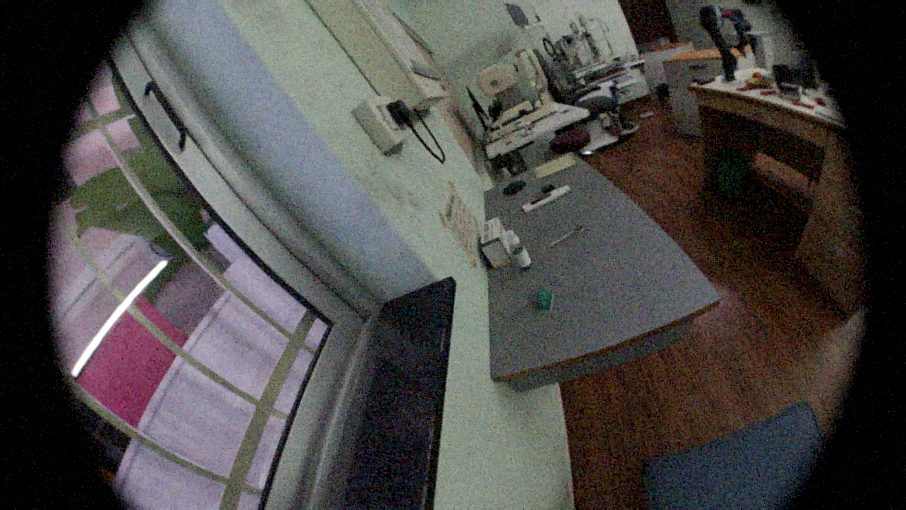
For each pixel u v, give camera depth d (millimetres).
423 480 153
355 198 278
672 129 1799
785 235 591
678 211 1199
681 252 316
